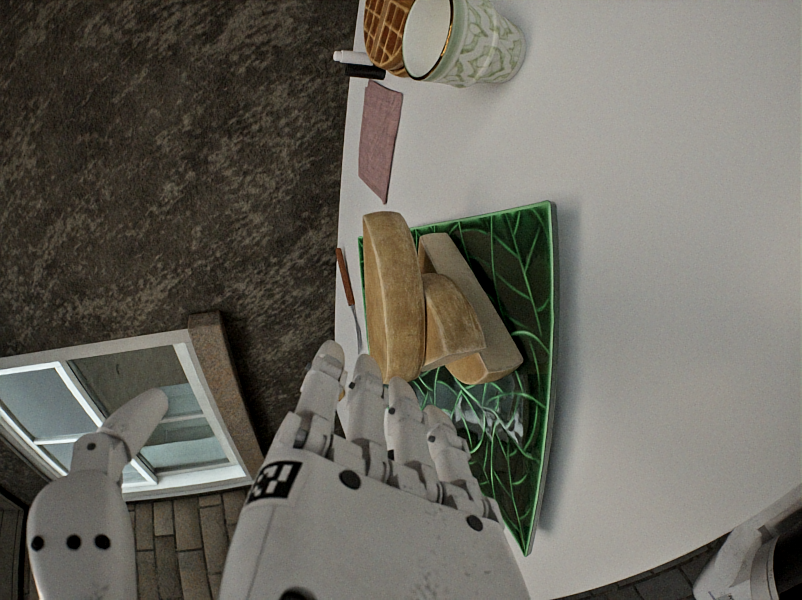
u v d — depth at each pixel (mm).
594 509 178
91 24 354
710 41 77
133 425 75
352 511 63
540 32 161
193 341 870
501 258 225
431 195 327
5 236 485
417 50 200
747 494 87
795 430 70
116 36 403
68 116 446
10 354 637
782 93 58
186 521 1378
